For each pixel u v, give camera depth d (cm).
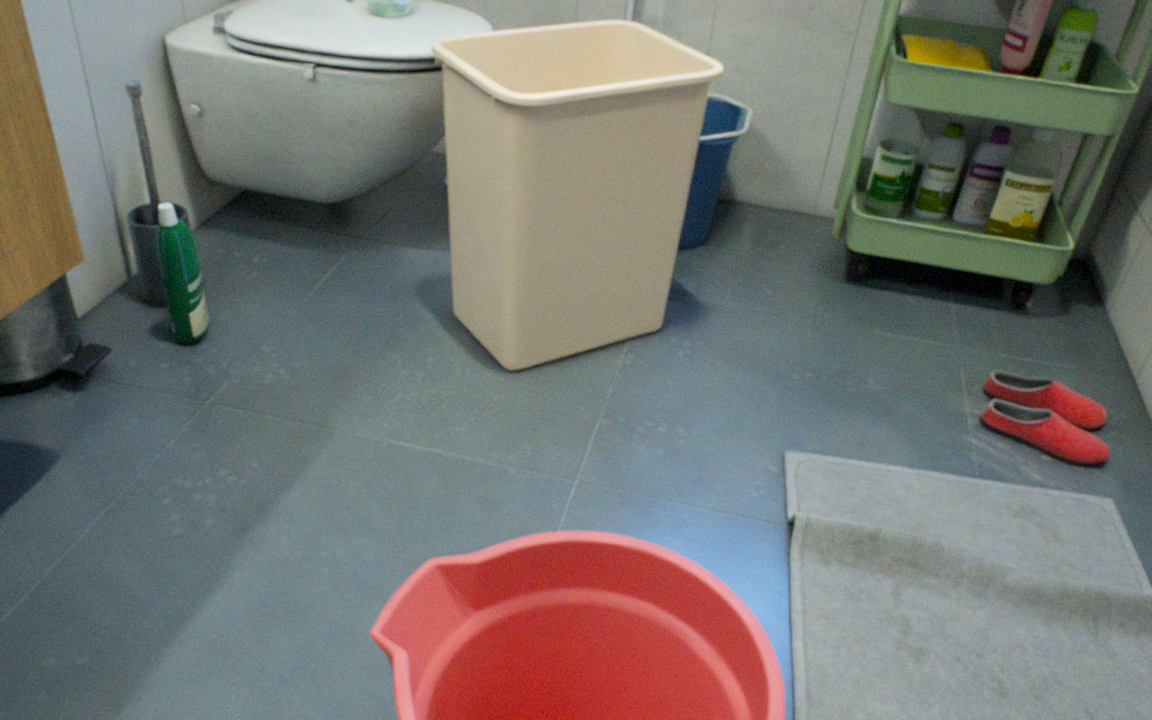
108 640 117.1
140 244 169.7
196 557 128.9
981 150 201.5
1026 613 129.9
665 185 162.1
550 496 143.6
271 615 122.0
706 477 149.7
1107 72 186.1
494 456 150.1
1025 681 121.2
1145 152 198.1
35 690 110.8
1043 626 128.7
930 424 165.3
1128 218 200.1
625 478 148.2
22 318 148.1
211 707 110.7
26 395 153.7
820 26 206.5
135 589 123.8
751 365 175.9
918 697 118.0
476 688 98.5
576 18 217.3
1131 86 172.0
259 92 175.6
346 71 169.9
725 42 212.8
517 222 150.8
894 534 135.1
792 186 227.2
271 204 213.7
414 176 231.0
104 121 168.4
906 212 213.4
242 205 212.2
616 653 101.4
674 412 162.7
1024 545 141.2
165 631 118.8
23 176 113.2
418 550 132.9
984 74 172.3
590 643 101.3
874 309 195.7
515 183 146.8
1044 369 182.1
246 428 151.1
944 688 119.4
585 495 144.4
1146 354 178.2
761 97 217.5
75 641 116.7
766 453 155.6
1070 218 216.5
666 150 157.8
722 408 164.6
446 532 136.0
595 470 149.2
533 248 154.5
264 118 179.2
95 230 171.7
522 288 158.3
